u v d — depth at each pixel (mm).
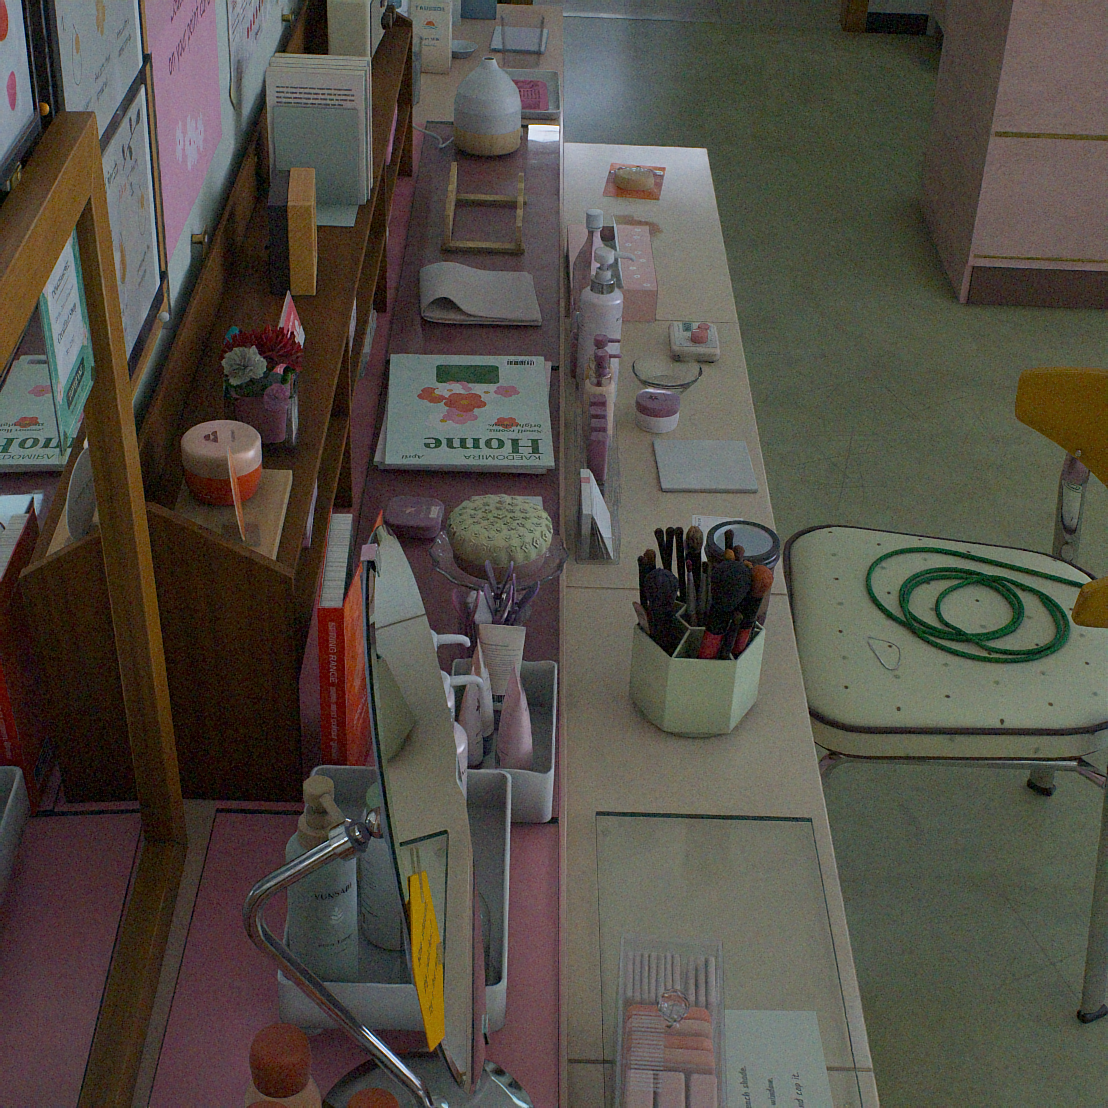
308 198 1856
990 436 3748
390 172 2479
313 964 1322
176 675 1511
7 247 1017
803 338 4084
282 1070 1066
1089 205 4124
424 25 3109
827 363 3988
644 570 1674
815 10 6109
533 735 1657
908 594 2428
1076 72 3964
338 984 1312
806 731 1736
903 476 3600
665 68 5560
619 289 2421
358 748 1579
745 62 5637
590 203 2772
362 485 2021
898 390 3898
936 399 3871
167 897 1439
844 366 3979
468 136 2805
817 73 5579
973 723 2236
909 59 5726
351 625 1491
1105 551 3404
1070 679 2302
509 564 1695
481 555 1731
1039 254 4187
